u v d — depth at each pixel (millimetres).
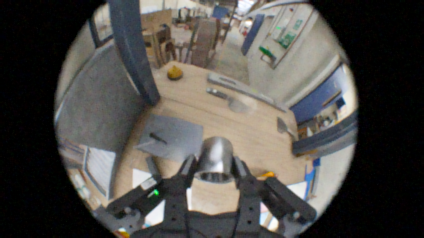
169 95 353
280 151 334
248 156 300
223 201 208
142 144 243
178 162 250
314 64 499
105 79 102
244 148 312
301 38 396
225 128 336
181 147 273
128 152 218
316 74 558
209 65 2038
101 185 93
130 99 216
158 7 2981
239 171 68
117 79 140
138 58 143
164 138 273
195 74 442
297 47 524
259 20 1545
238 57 2716
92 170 105
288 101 1239
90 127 81
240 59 2664
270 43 1206
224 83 420
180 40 2661
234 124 352
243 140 327
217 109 368
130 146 230
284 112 471
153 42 1098
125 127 219
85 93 57
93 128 91
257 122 381
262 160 300
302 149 259
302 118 1340
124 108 199
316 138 208
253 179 51
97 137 104
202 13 9959
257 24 1721
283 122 412
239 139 326
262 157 306
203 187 226
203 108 357
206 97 385
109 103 136
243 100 425
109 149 147
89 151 131
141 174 198
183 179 59
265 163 296
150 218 119
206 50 1217
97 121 103
